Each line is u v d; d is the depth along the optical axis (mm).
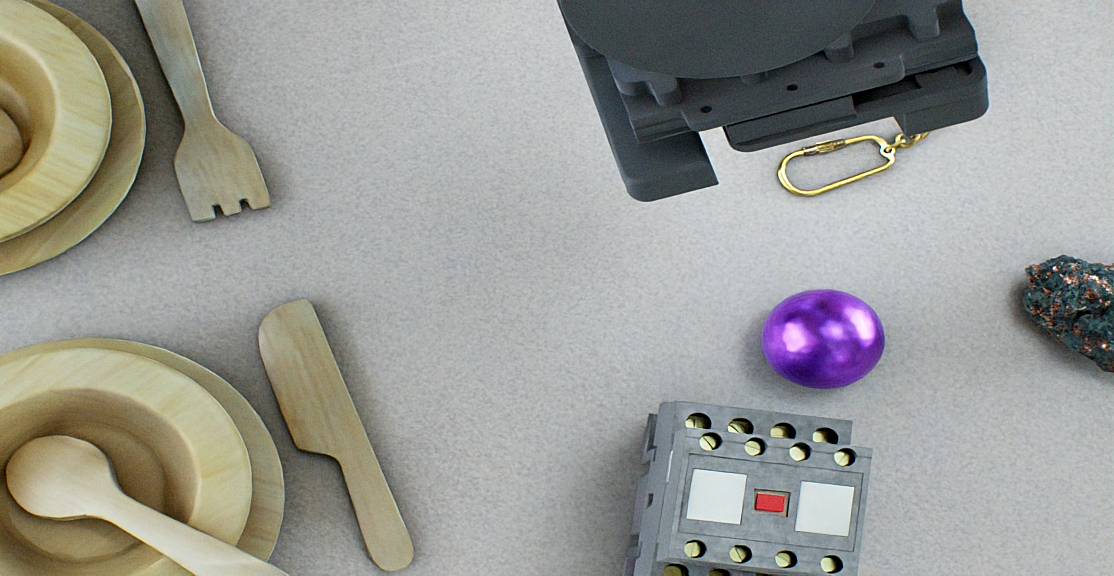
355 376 702
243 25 728
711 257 721
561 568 692
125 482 676
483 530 693
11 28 685
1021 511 708
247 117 720
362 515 684
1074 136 742
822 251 725
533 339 709
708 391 710
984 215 732
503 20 736
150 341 699
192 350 700
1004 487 709
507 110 728
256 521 675
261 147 718
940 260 727
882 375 716
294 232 712
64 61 684
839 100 446
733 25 358
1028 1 753
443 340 707
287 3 731
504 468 698
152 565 647
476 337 708
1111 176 739
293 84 725
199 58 724
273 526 675
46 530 670
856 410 712
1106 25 753
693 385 710
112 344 686
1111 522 709
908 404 714
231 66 724
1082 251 732
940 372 717
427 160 722
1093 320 694
